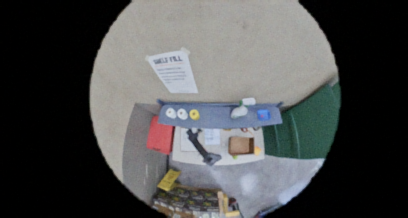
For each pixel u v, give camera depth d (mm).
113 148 277
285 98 561
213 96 546
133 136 596
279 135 876
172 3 104
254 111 612
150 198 361
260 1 96
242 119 578
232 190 977
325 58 140
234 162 714
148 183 518
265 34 180
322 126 277
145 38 174
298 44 167
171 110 532
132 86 415
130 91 475
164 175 961
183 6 119
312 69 238
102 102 253
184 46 234
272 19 131
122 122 475
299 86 393
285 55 229
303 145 443
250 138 815
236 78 383
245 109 434
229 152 707
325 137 214
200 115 589
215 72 351
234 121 570
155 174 750
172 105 623
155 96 553
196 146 500
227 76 373
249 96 540
